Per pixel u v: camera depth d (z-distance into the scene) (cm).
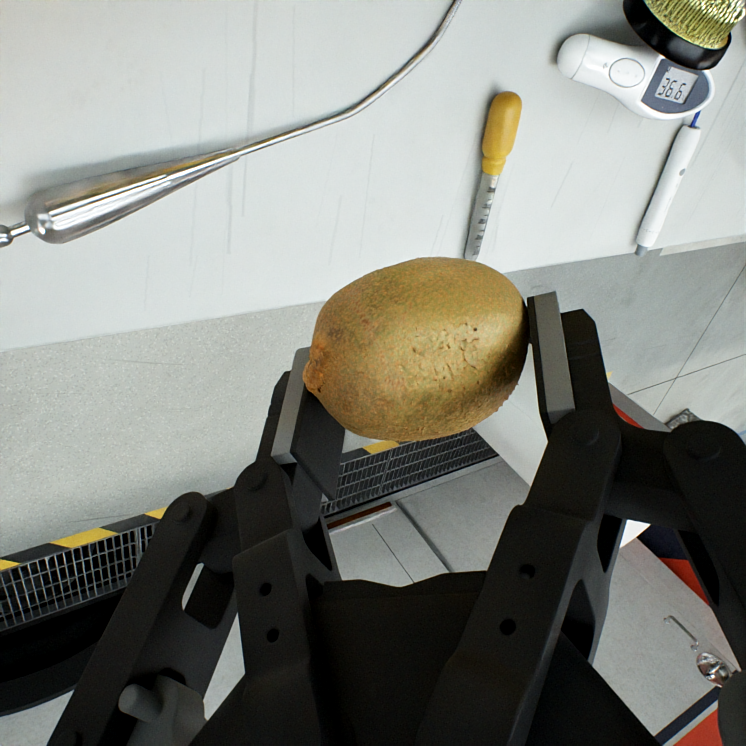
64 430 140.0
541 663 8.7
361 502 228.0
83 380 134.7
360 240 40.8
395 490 235.8
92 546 201.3
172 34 27.8
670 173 52.7
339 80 33.3
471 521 232.3
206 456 169.6
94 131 28.5
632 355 273.4
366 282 13.6
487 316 13.4
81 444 144.9
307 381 14.4
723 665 202.3
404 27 33.4
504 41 37.3
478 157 41.8
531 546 9.8
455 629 10.0
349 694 10.0
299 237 38.1
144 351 138.4
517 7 36.3
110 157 29.5
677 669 197.9
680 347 296.0
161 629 12.5
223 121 31.3
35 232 27.9
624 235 56.9
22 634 174.2
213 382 154.7
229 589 14.6
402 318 12.9
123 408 145.0
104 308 34.1
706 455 10.0
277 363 162.3
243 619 11.0
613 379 278.2
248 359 156.2
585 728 8.5
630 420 249.0
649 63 38.5
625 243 57.8
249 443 175.7
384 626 10.5
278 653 10.3
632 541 238.5
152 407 149.3
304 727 9.1
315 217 37.8
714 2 37.7
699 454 10.1
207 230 34.5
